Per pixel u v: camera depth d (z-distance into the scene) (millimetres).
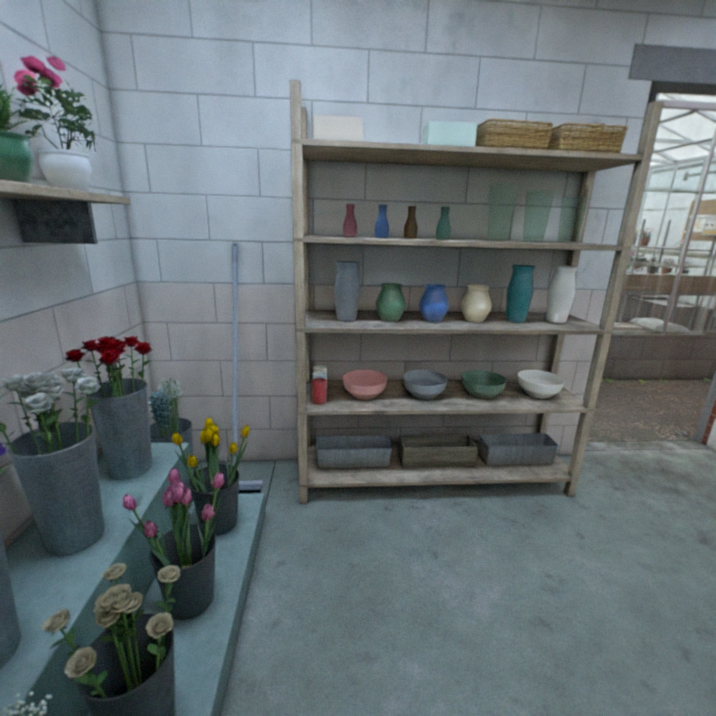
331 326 1770
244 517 1741
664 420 3036
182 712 1045
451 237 2053
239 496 1874
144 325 2072
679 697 1220
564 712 1174
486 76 1841
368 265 2065
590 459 2484
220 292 2050
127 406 1433
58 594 1052
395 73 1810
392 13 1739
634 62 1866
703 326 5254
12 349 1218
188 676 1128
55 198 1120
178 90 1766
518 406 1969
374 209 1983
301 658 1299
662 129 5069
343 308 1841
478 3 1752
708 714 1179
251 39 1729
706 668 1304
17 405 1238
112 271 1778
